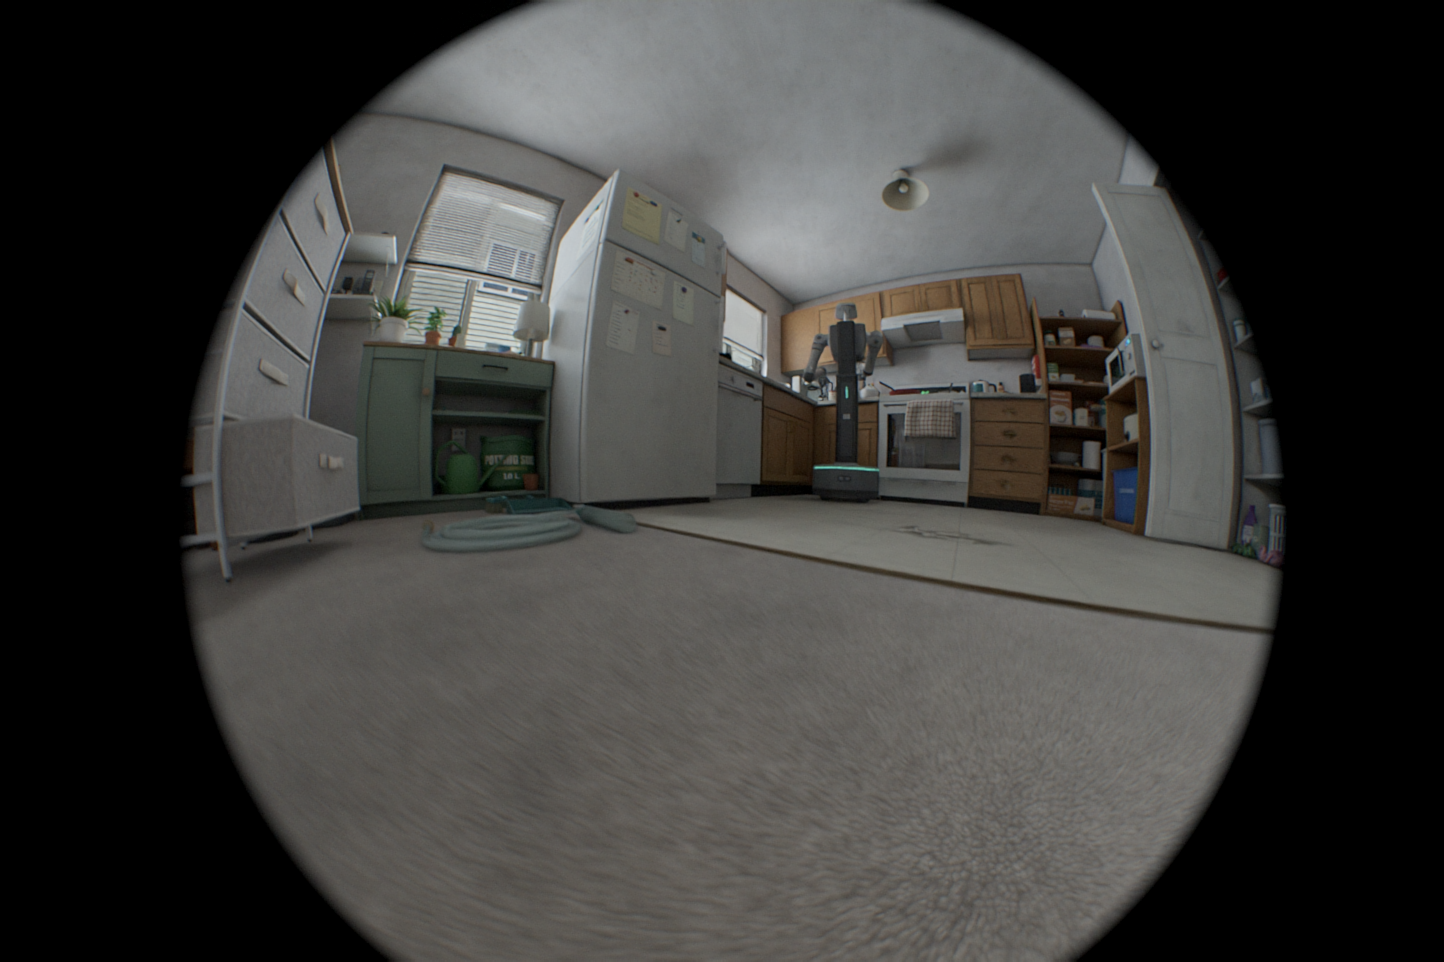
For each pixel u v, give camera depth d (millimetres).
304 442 254
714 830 96
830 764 131
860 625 290
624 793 111
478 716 137
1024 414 1719
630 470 1304
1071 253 1307
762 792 116
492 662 193
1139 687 111
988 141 762
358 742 81
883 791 110
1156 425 662
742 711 175
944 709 160
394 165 483
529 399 1493
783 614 320
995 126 630
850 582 423
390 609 232
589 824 91
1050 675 165
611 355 1153
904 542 717
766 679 208
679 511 1282
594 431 1154
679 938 51
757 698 187
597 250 1049
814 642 261
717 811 106
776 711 174
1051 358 1711
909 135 958
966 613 300
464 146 722
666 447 1436
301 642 123
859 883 68
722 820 101
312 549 367
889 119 882
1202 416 444
